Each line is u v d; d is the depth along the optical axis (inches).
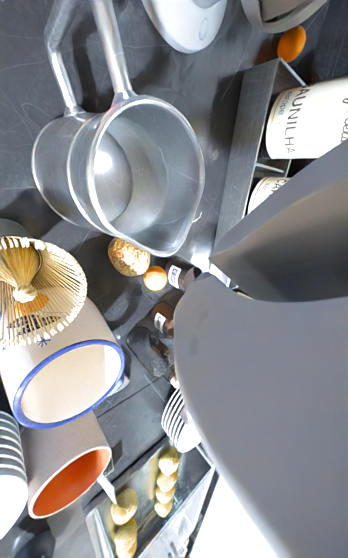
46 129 5.60
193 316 2.26
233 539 34.62
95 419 10.01
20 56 5.19
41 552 12.78
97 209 3.78
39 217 6.74
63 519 14.41
